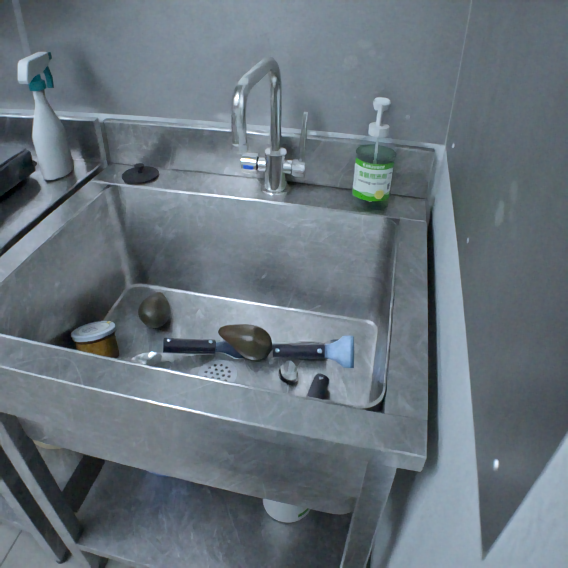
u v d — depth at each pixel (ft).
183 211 3.261
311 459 1.875
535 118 1.151
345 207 3.032
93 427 2.125
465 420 1.461
